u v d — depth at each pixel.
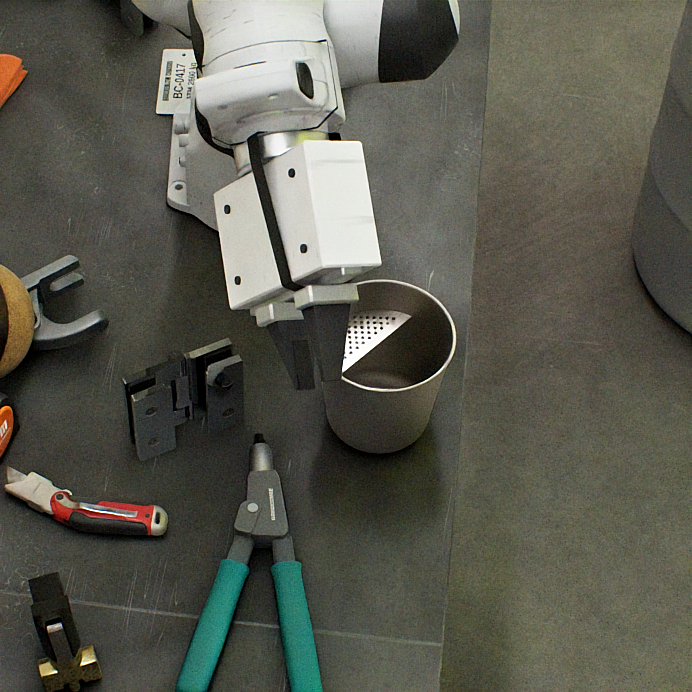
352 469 1.570
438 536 1.527
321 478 1.562
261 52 1.039
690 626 2.519
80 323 1.620
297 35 1.047
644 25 3.397
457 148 1.842
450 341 1.520
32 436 1.577
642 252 2.879
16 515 1.520
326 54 1.061
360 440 1.556
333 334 1.038
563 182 3.099
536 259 2.976
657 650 2.491
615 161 3.141
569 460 2.706
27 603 1.463
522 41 3.345
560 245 2.999
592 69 3.302
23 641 1.439
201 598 1.475
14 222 1.747
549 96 3.245
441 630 1.466
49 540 1.505
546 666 2.468
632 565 2.585
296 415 1.606
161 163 1.809
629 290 2.940
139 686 1.417
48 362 1.633
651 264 2.850
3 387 1.611
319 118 1.061
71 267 1.636
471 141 1.850
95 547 1.503
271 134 1.045
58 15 1.958
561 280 2.947
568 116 3.212
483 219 3.031
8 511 1.523
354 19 1.126
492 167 3.115
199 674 1.404
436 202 1.789
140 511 1.507
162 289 1.697
